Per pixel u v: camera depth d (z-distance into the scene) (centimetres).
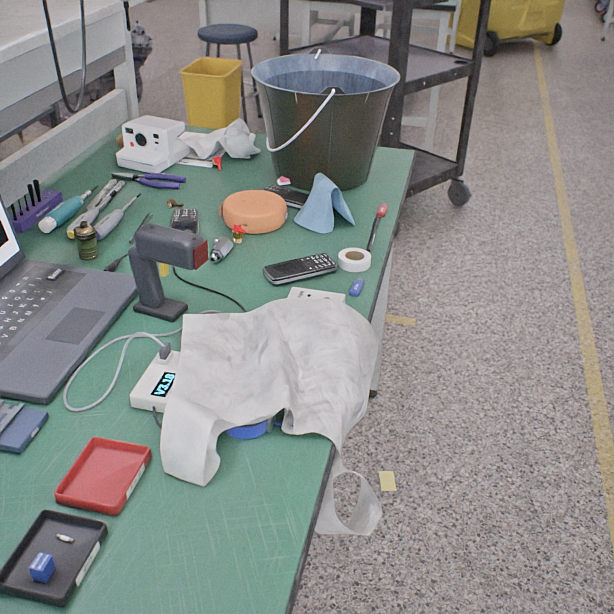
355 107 144.9
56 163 157.6
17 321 110.1
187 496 84.3
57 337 106.9
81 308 113.6
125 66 181.4
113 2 121.1
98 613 71.4
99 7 117.1
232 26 402.5
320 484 86.5
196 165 168.6
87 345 105.7
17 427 91.2
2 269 120.2
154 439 92.1
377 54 312.3
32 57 140.6
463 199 335.1
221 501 83.8
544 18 583.2
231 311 117.3
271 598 73.3
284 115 148.1
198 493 84.7
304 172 155.1
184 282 124.5
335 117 145.3
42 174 152.9
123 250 133.4
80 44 157.1
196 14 682.5
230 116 375.5
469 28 588.2
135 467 87.5
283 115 148.3
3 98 133.6
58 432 92.6
